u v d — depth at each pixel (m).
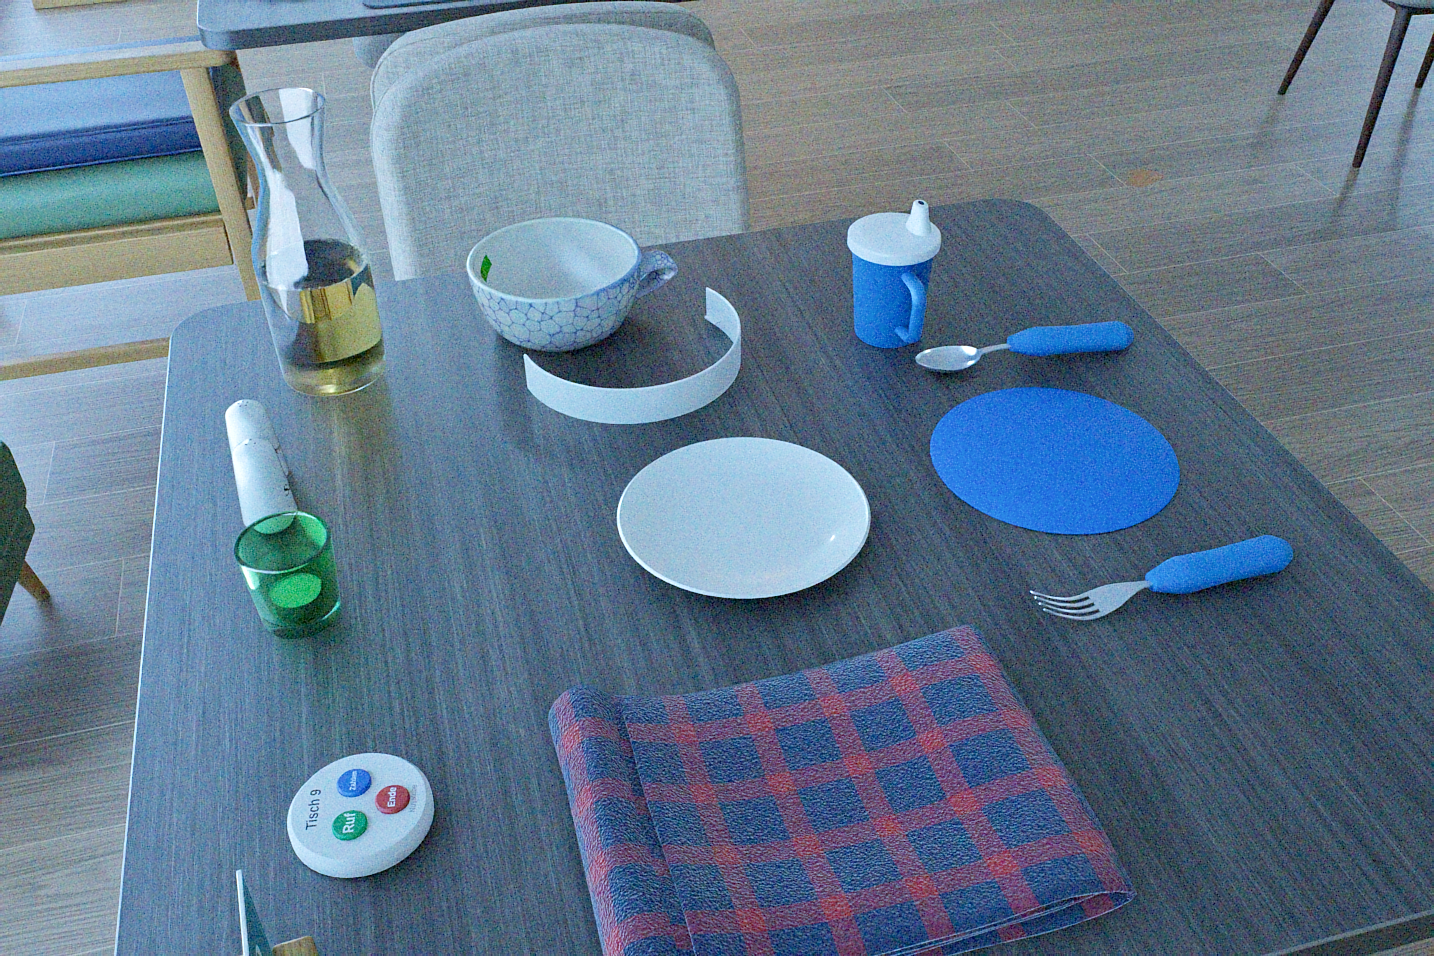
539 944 0.758
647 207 1.690
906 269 1.184
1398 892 0.778
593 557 1.017
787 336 1.261
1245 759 0.857
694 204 1.695
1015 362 1.221
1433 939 1.599
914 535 1.033
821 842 0.791
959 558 1.011
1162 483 1.076
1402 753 0.859
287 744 0.876
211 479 1.099
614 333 1.268
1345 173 3.218
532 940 0.760
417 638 0.952
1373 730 0.874
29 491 2.311
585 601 0.979
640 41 1.618
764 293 1.323
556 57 1.601
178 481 1.097
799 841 0.792
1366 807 0.826
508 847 0.810
